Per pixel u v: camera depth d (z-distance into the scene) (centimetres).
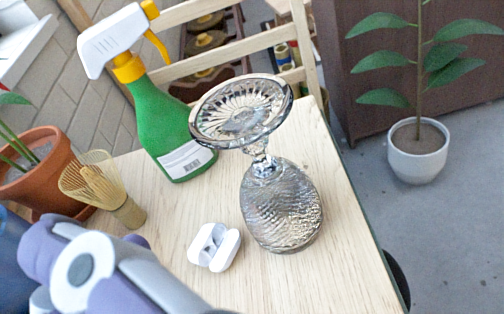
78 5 86.6
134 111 111.1
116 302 6.7
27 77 67.8
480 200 118.6
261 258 35.2
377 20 93.0
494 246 107.4
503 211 113.7
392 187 132.8
